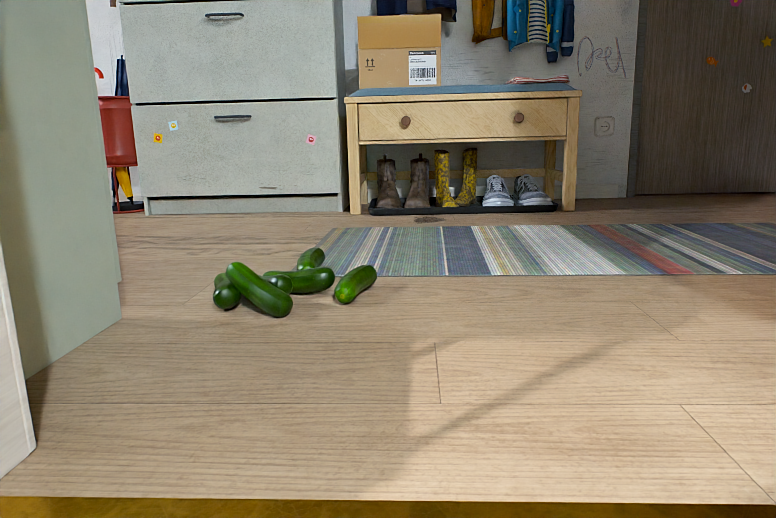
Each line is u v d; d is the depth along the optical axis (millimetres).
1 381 520
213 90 2119
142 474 520
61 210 811
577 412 613
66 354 816
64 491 498
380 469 518
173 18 2071
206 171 2186
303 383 701
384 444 560
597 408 620
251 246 1574
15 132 720
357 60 2371
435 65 2061
